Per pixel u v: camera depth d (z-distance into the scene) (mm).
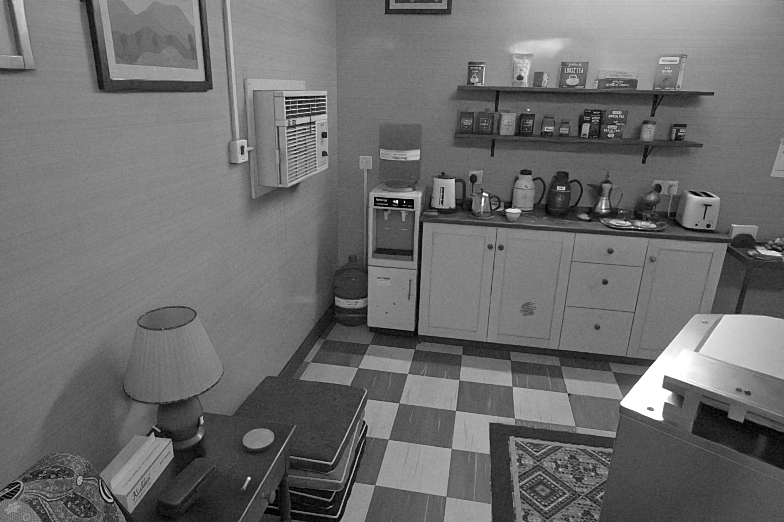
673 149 3078
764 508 890
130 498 1283
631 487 1052
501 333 3186
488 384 2891
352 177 3504
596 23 2943
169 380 1368
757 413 873
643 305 2957
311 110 2546
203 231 1868
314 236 3133
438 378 2937
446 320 3228
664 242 2824
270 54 2303
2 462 1127
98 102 1316
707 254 2810
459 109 3233
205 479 1360
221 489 1371
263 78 2253
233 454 1501
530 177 3142
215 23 1832
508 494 2102
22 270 1136
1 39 1035
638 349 3047
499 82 3139
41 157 1161
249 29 2088
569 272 2977
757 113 2937
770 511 885
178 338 1378
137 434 1587
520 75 3018
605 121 2995
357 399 2175
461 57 3134
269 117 2157
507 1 2992
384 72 3246
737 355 1133
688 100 2981
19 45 1066
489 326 3177
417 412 2625
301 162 2421
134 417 1565
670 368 985
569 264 2961
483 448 2374
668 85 2850
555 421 2582
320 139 2627
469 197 3398
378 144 3399
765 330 1258
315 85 2925
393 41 3178
